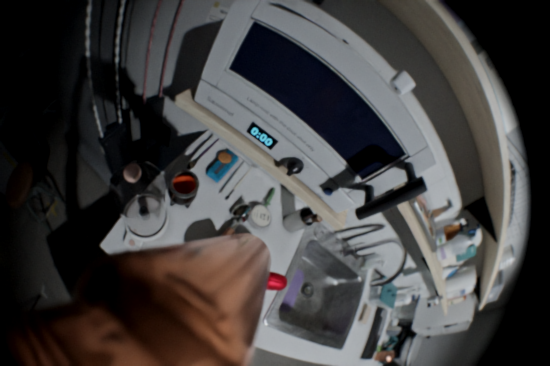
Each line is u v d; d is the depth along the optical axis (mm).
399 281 850
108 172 1191
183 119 773
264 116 276
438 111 239
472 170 232
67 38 225
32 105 863
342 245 833
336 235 840
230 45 197
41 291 634
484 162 149
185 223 579
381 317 739
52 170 1001
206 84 272
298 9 248
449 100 188
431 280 659
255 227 665
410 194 171
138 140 1126
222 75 246
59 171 1044
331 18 237
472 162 220
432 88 210
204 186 651
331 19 239
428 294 760
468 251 297
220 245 106
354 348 652
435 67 160
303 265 905
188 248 76
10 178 393
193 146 684
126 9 312
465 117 168
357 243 817
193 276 51
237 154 756
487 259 211
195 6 312
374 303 796
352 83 169
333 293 922
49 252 814
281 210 751
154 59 544
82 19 158
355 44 266
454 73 97
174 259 56
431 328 627
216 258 79
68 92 588
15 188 420
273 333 552
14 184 416
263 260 155
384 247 728
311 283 885
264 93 247
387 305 737
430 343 862
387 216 597
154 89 689
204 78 262
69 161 1121
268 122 282
